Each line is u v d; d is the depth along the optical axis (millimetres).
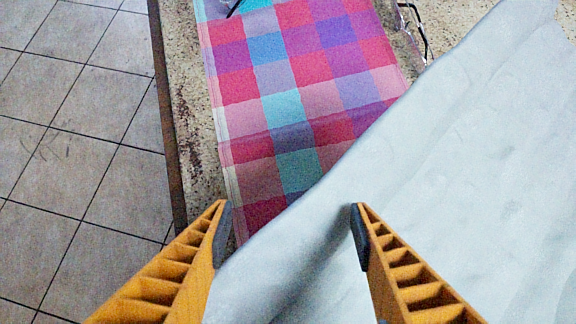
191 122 520
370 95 521
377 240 132
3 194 1530
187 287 105
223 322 138
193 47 570
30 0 1951
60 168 1562
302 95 527
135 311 98
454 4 578
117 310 100
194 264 116
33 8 1927
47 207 1498
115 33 1830
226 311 139
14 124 1657
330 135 492
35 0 1948
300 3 592
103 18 1872
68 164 1567
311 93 527
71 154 1585
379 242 134
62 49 1809
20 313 1345
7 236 1459
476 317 94
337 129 491
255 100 527
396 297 101
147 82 1707
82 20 1875
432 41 553
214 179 486
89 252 1419
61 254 1422
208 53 563
